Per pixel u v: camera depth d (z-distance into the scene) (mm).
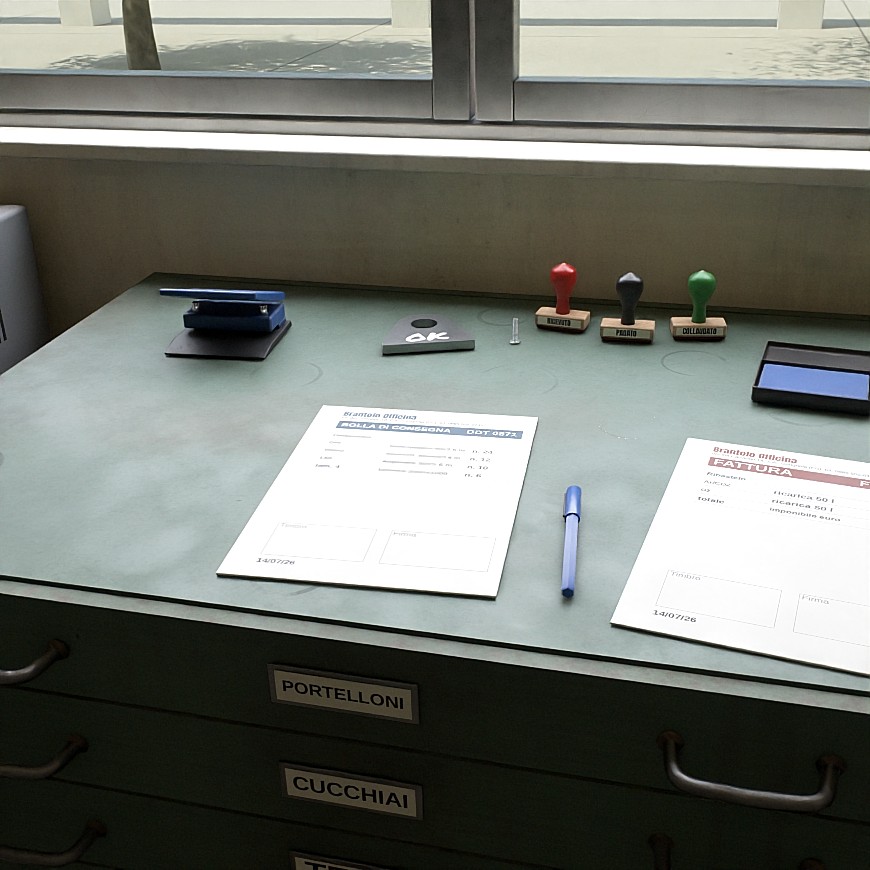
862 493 915
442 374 1165
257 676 802
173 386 1156
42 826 939
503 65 1325
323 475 966
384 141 1372
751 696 702
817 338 1227
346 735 803
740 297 1314
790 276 1289
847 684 706
